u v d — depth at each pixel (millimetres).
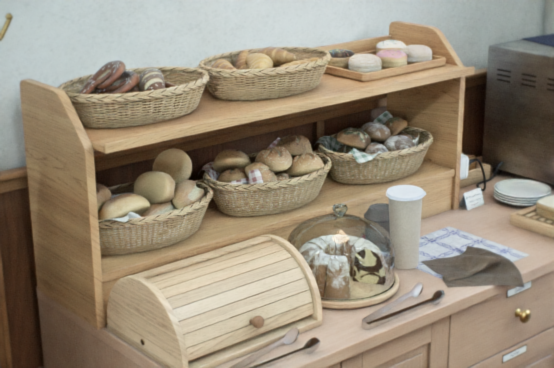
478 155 3373
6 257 2333
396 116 2944
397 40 2791
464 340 2371
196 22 2523
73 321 2262
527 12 3368
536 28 3420
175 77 2360
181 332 1944
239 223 2421
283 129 2787
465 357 2390
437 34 2758
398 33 2869
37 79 2282
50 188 2190
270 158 2487
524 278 2434
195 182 2424
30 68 2265
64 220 2171
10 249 2335
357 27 2883
